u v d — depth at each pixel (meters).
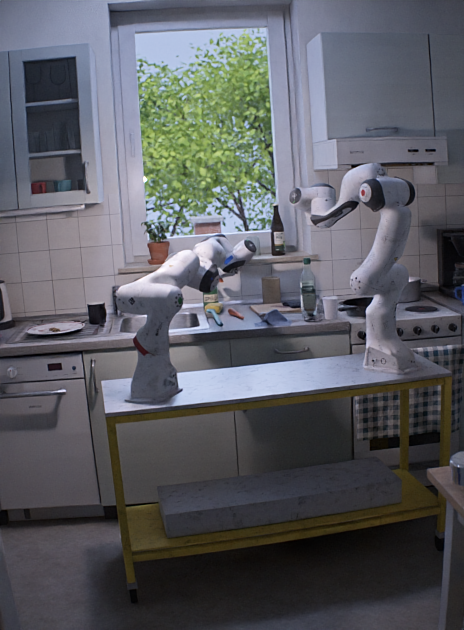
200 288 2.790
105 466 3.123
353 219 3.630
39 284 3.529
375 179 2.568
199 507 2.621
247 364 3.101
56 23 3.301
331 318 3.154
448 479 1.724
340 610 2.429
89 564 2.836
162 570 2.776
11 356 3.030
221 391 2.565
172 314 2.500
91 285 3.558
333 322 3.096
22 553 2.930
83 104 3.073
